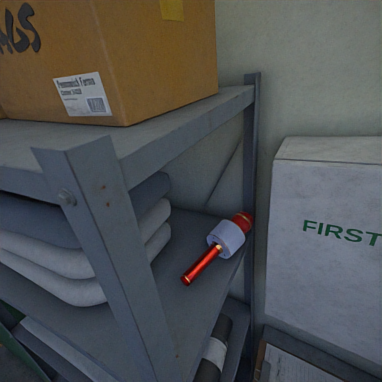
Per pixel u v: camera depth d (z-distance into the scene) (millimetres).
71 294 464
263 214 648
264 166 574
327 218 408
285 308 579
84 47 237
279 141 526
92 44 229
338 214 395
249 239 641
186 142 253
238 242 538
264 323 902
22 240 507
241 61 485
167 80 302
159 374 274
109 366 396
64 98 297
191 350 398
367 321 480
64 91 290
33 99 339
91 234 169
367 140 430
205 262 511
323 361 787
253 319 901
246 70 488
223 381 688
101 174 154
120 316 230
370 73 406
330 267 456
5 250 600
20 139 262
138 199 470
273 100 491
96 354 415
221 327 745
